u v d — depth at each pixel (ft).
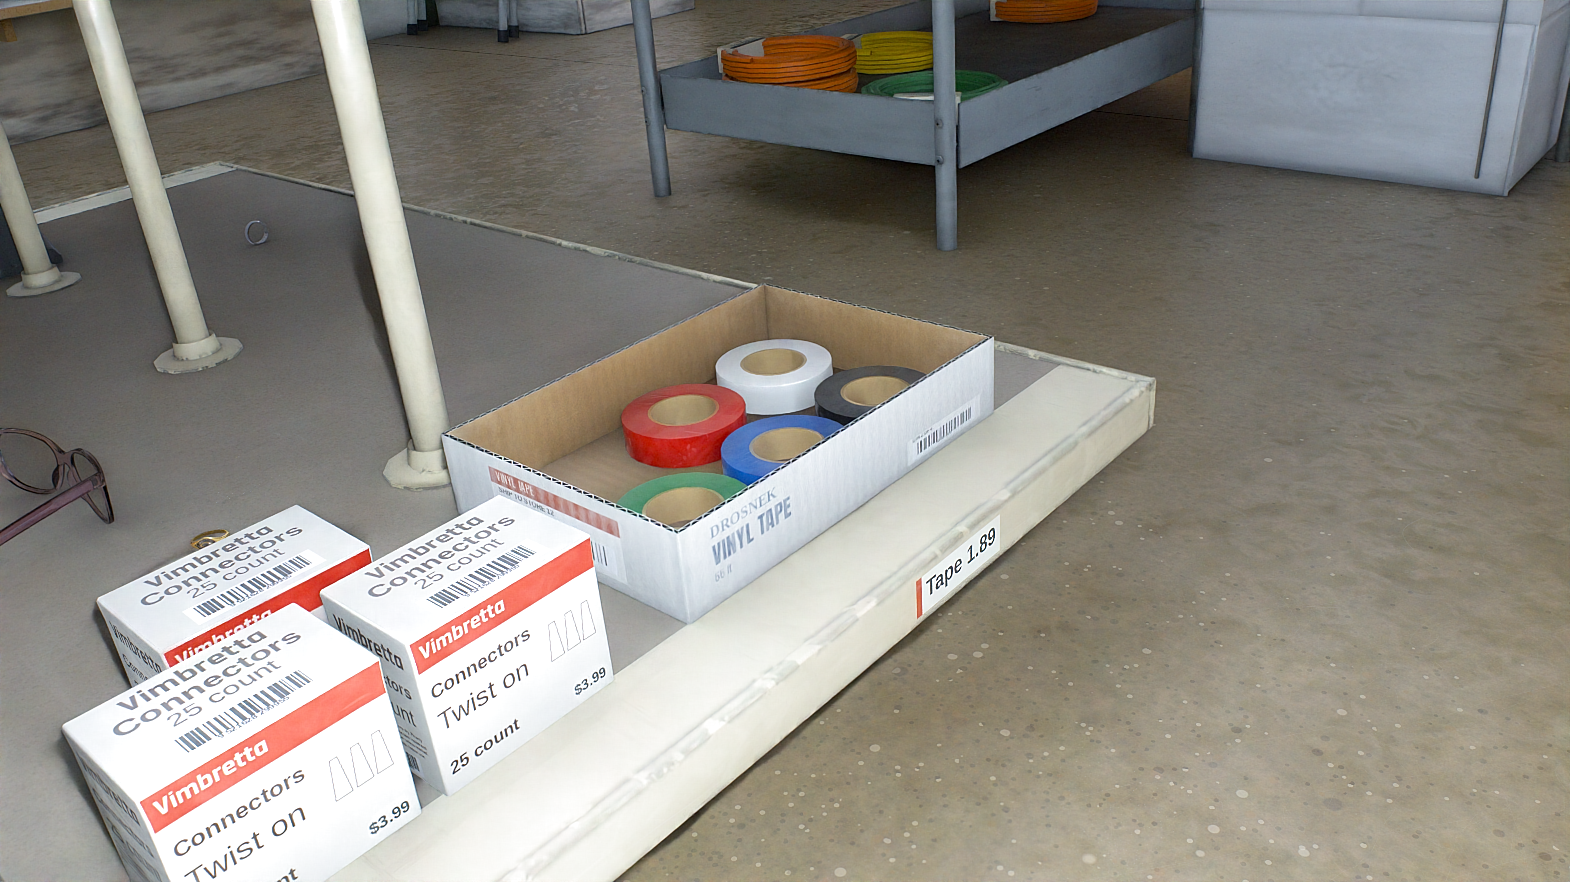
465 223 3.849
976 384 2.315
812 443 2.237
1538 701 2.264
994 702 2.387
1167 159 5.669
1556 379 3.418
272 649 1.449
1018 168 5.711
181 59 8.809
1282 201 5.001
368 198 2.105
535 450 2.292
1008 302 4.233
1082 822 2.093
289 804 1.375
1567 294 3.945
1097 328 3.976
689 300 3.084
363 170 2.083
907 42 6.308
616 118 7.316
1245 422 3.330
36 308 3.435
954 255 4.703
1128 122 6.333
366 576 1.579
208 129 8.022
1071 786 2.170
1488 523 2.804
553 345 2.886
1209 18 5.351
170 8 8.661
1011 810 2.130
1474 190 4.928
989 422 2.364
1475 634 2.454
